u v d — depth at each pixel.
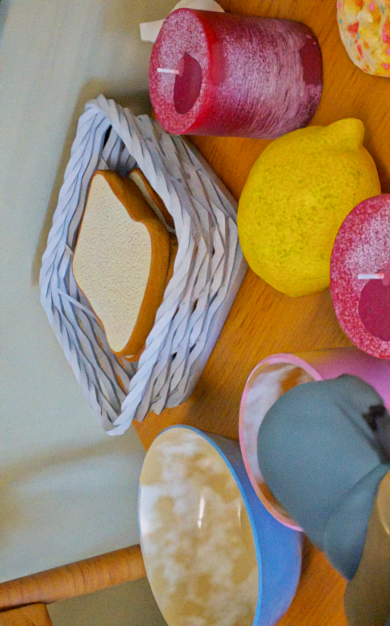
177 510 0.631
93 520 1.120
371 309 0.392
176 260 0.557
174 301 0.570
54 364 0.881
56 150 0.703
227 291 0.605
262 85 0.507
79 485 1.051
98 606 1.295
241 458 0.539
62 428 0.959
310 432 0.091
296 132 0.473
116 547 1.195
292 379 0.456
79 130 0.671
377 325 0.389
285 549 0.524
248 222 0.477
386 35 0.453
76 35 0.641
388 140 0.486
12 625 0.767
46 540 1.106
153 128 0.640
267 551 0.510
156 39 0.534
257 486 0.444
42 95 0.663
